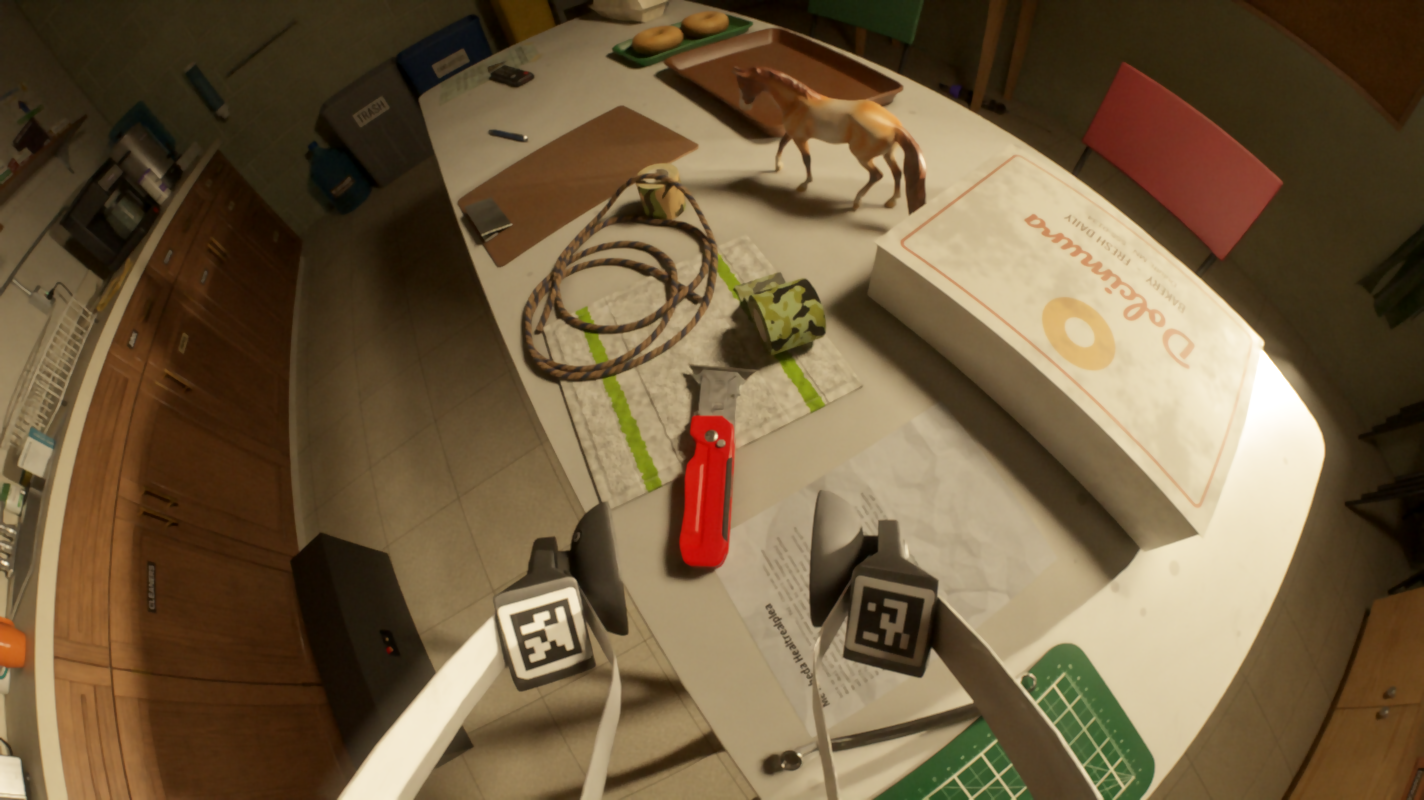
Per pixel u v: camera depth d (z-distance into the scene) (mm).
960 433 354
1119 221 342
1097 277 317
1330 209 632
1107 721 223
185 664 520
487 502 1198
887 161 434
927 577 84
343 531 1221
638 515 365
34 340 528
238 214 1418
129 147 849
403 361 1503
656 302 457
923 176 399
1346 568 563
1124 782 194
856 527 117
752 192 522
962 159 512
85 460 459
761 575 330
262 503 1039
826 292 438
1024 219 356
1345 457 707
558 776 848
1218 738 552
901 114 573
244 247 1414
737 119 608
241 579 818
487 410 1338
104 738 242
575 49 881
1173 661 227
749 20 825
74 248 739
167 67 998
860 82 625
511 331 477
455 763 872
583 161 608
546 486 1195
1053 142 1591
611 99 702
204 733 465
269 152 1770
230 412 1056
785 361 405
